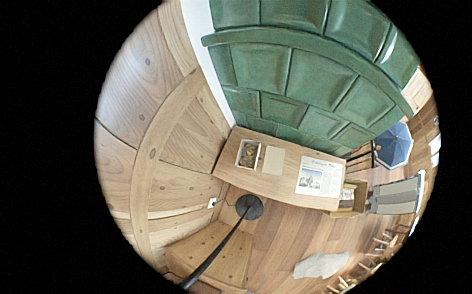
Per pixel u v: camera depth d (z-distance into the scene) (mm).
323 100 354
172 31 90
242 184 584
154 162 202
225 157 647
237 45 241
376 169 1011
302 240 736
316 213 862
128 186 88
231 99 538
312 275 401
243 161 638
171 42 116
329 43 151
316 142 658
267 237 766
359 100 272
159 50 101
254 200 914
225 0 101
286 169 624
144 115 148
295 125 552
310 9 112
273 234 782
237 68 332
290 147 679
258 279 445
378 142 984
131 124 109
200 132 432
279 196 559
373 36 79
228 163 632
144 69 91
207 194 611
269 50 243
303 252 658
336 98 308
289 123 564
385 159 851
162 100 197
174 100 235
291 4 113
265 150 670
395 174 922
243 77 378
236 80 399
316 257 566
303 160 640
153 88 150
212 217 715
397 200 323
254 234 779
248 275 481
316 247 673
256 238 759
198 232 467
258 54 273
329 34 162
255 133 715
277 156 633
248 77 377
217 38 202
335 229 752
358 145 476
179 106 264
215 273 156
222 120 573
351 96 268
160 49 102
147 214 130
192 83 279
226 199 923
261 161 642
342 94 281
